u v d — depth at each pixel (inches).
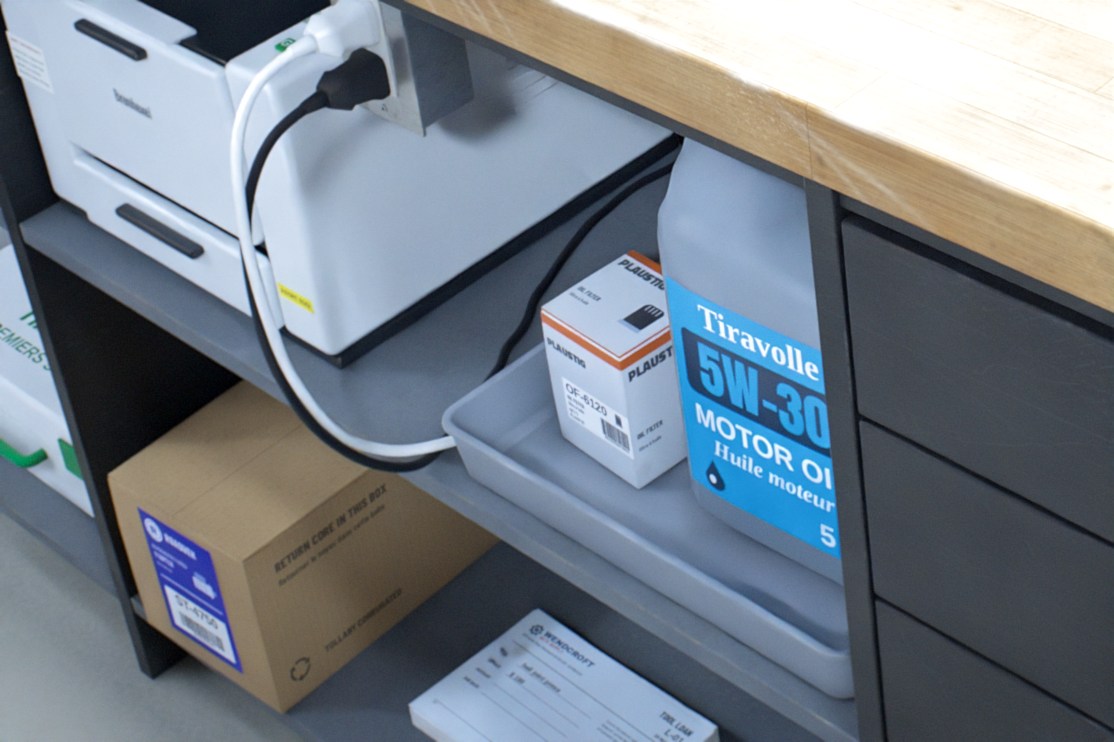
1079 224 41.55
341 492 78.73
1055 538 47.17
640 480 63.31
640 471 63.19
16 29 73.09
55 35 70.89
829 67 46.28
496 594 83.46
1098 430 44.86
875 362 48.67
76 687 86.82
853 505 51.44
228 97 65.76
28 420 88.48
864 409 49.64
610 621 81.91
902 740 54.20
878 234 46.95
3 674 87.68
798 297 55.55
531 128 71.64
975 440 47.55
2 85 74.82
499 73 69.96
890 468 49.93
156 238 71.11
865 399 49.46
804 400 56.90
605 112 73.90
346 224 67.16
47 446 88.31
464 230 70.76
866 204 46.90
